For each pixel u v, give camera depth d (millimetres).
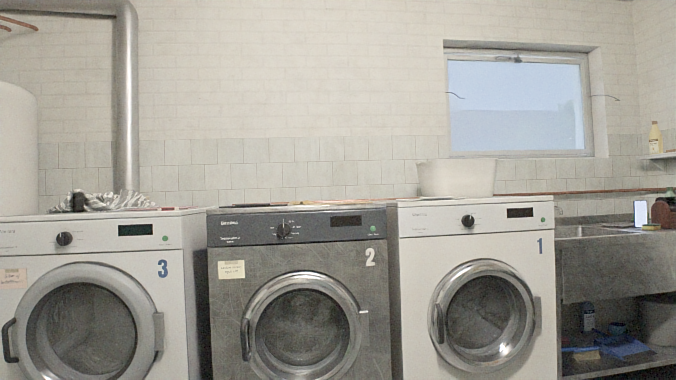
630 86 2613
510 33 2498
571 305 2508
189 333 1482
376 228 1550
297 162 2293
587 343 2221
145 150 2181
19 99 1720
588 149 2684
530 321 1586
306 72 2316
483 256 1614
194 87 2229
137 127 2111
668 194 2233
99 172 2145
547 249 1654
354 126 2347
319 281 1477
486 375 1605
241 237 1481
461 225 1598
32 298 1319
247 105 2267
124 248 1405
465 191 1925
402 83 2393
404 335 1562
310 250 1520
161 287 1425
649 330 2146
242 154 2252
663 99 2434
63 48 2136
